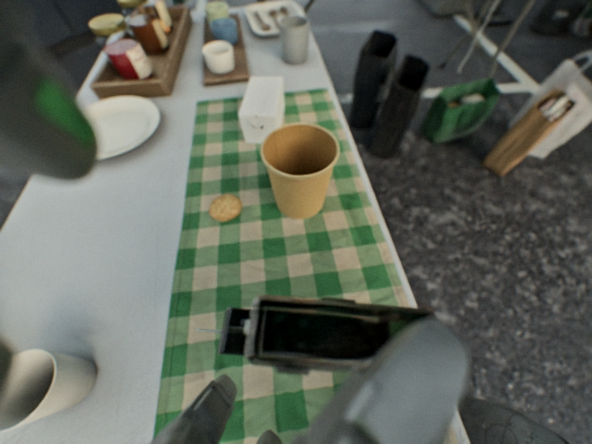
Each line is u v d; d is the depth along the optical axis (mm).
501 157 1293
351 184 391
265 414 242
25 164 50
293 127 312
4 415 210
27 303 306
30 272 327
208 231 352
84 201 387
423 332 76
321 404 245
